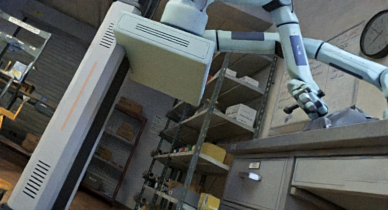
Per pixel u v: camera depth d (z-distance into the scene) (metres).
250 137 2.933
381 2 1.941
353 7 2.211
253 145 1.000
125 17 1.087
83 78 1.119
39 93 6.520
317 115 1.007
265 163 0.935
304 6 3.016
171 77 1.215
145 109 6.553
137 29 1.058
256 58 3.150
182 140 4.730
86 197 4.958
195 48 0.999
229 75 2.923
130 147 6.235
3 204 0.954
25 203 0.950
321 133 0.700
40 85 6.592
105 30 1.202
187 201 2.877
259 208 0.863
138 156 6.176
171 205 4.375
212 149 2.728
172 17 1.074
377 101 1.633
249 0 1.214
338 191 0.627
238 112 2.859
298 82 1.169
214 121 3.097
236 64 3.411
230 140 3.385
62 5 6.775
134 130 6.352
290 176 0.791
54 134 1.038
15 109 6.363
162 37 1.032
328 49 1.283
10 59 6.780
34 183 0.974
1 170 3.452
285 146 0.827
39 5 7.041
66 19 6.937
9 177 3.296
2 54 6.800
